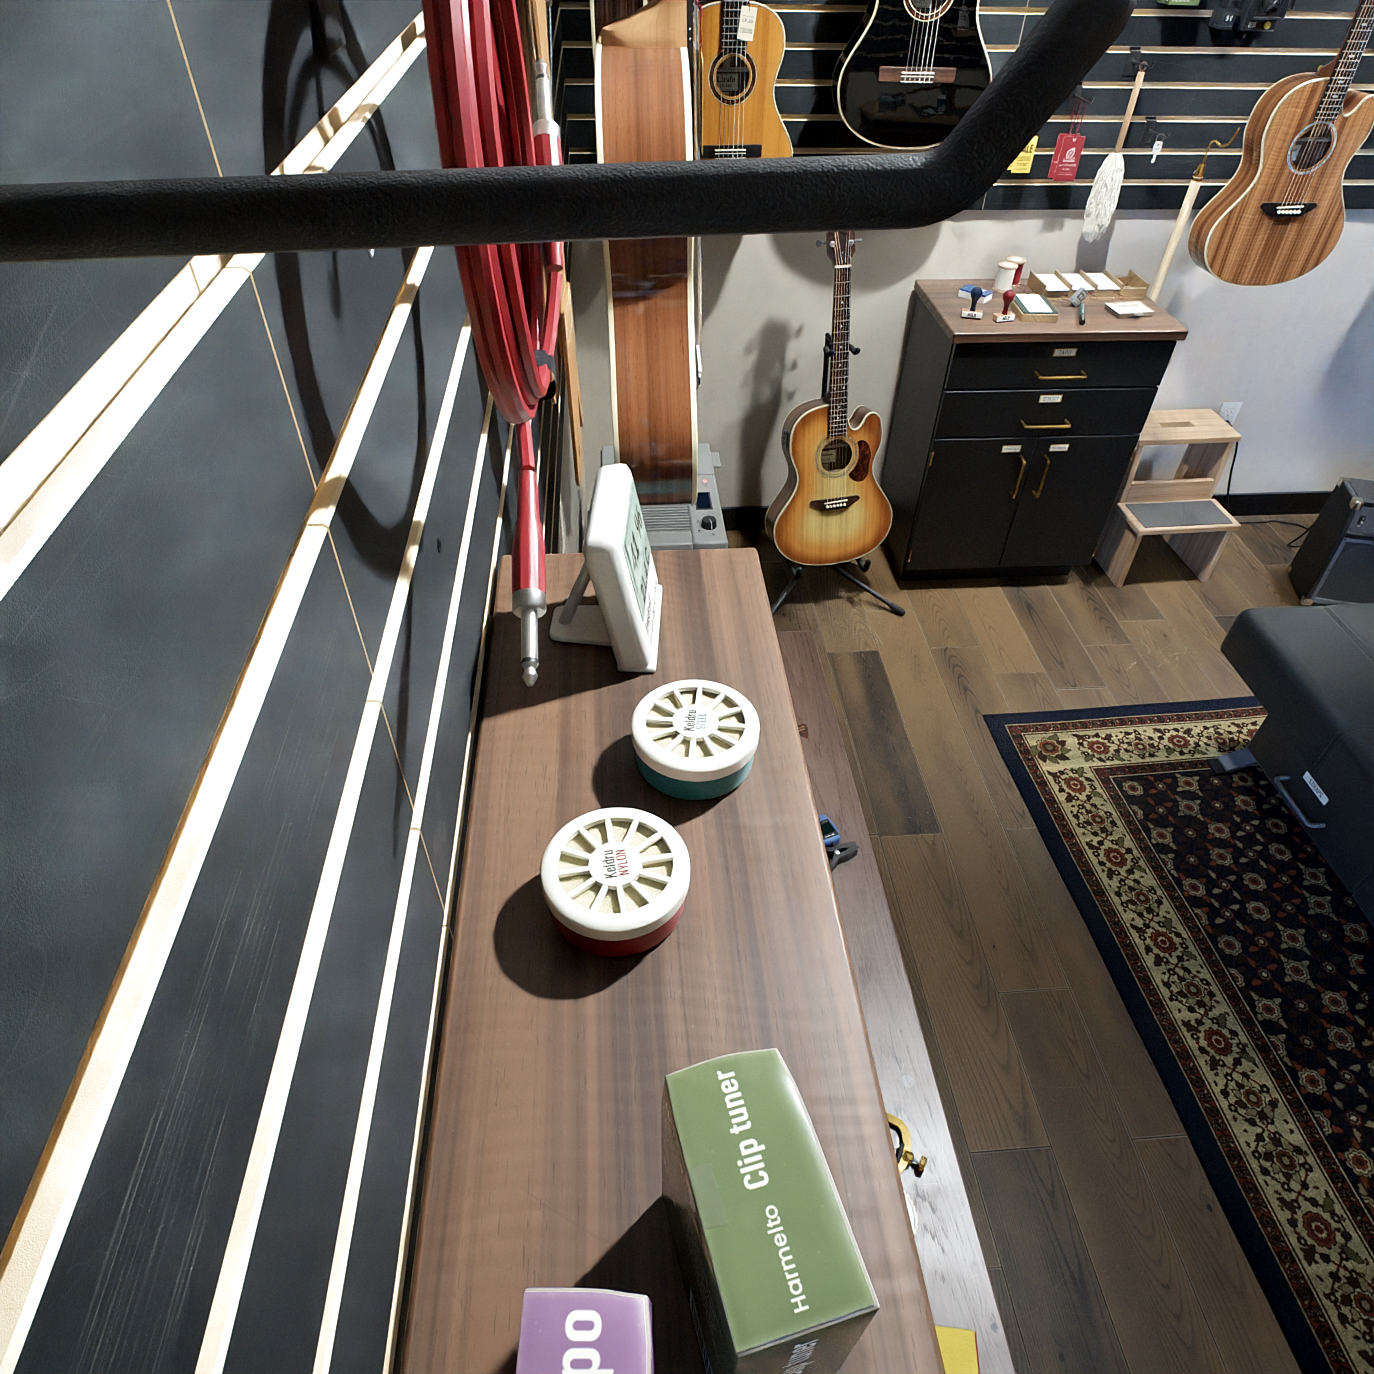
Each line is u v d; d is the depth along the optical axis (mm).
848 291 2386
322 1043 257
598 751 511
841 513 2712
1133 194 2531
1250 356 2917
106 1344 149
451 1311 317
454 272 529
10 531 142
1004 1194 1655
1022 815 2298
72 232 73
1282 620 2172
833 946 424
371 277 344
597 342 2721
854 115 2184
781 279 2636
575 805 482
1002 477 2688
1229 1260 1583
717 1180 248
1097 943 2031
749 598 615
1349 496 2753
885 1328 316
